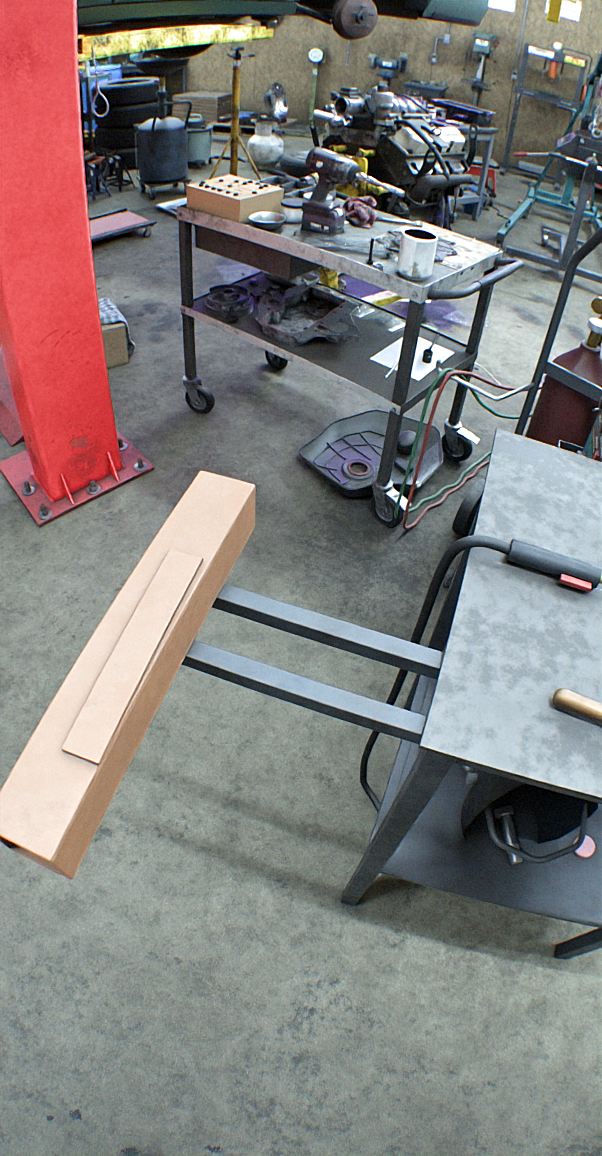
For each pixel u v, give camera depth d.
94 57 1.384
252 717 1.657
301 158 4.629
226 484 0.794
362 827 1.484
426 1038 1.156
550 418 1.717
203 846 1.426
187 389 2.376
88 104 4.585
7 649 1.722
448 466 2.358
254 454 2.320
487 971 1.259
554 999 1.208
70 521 2.052
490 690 0.710
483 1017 1.187
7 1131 0.914
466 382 1.614
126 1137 0.956
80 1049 1.079
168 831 1.441
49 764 0.546
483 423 2.559
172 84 6.259
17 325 1.566
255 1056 1.115
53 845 0.498
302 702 0.710
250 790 1.527
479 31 4.544
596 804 1.038
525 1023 1.173
